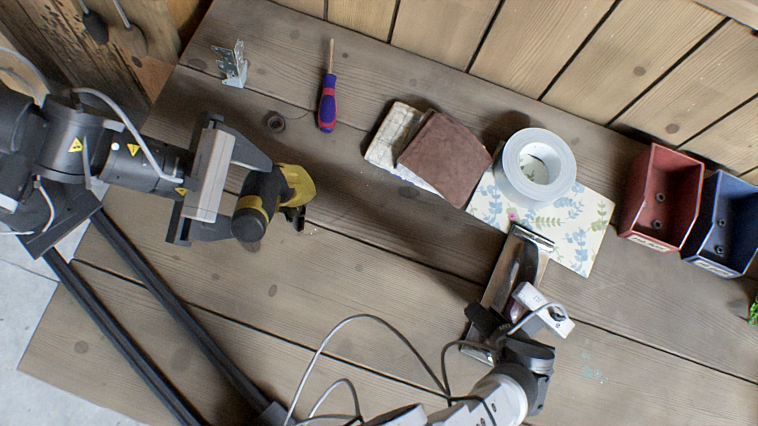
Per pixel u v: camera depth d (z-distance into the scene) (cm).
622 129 98.6
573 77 90.1
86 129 47.4
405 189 89.7
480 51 92.3
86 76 163.5
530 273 80.9
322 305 82.2
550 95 97.0
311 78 93.7
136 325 77.6
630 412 83.2
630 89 87.7
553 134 90.6
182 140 87.2
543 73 91.9
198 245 82.4
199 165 51.6
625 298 89.0
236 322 79.9
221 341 78.6
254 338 79.4
